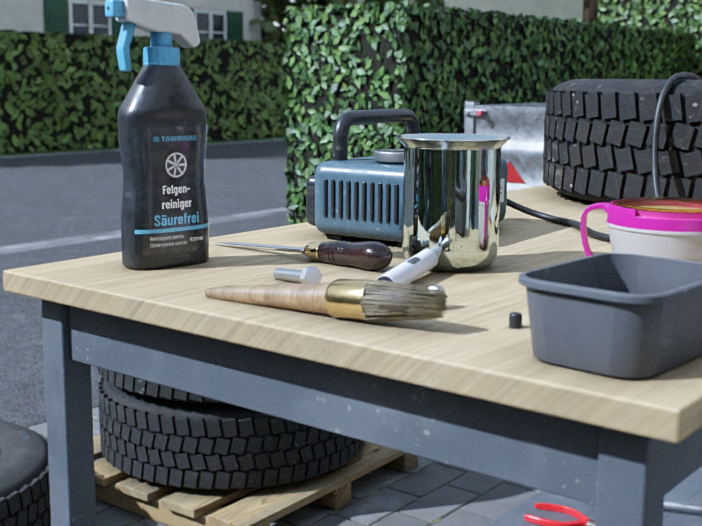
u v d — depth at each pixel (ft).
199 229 3.559
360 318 2.728
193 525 7.204
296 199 15.329
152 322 3.005
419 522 7.453
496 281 3.320
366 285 2.705
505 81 15.972
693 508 5.975
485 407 2.477
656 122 4.737
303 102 15.094
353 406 2.734
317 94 14.861
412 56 14.073
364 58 14.311
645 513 2.233
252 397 2.966
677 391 2.167
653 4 21.996
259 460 7.275
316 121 14.895
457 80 15.003
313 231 4.358
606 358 2.244
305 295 2.811
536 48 16.605
